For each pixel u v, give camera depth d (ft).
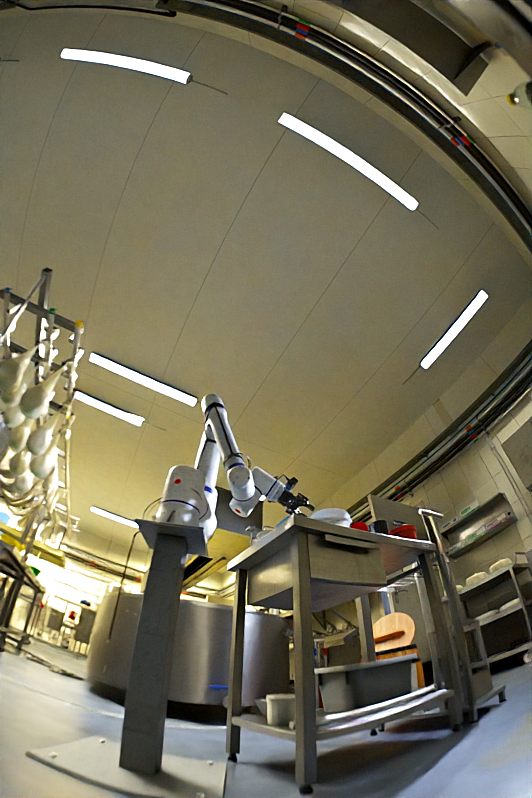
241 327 10.797
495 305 9.759
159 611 2.374
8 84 4.351
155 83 5.648
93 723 1.979
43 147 6.367
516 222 6.077
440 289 9.601
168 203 8.112
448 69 2.077
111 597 6.025
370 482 14.676
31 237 8.310
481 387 10.579
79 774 0.609
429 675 5.341
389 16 1.684
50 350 5.779
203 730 2.971
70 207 7.863
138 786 0.725
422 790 0.572
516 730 0.850
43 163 6.728
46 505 8.634
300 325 10.715
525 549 6.308
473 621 3.145
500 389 9.649
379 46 3.010
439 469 11.090
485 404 10.121
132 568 22.086
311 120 6.553
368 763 1.353
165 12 3.494
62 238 8.500
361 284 9.699
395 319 10.436
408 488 11.942
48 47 3.870
